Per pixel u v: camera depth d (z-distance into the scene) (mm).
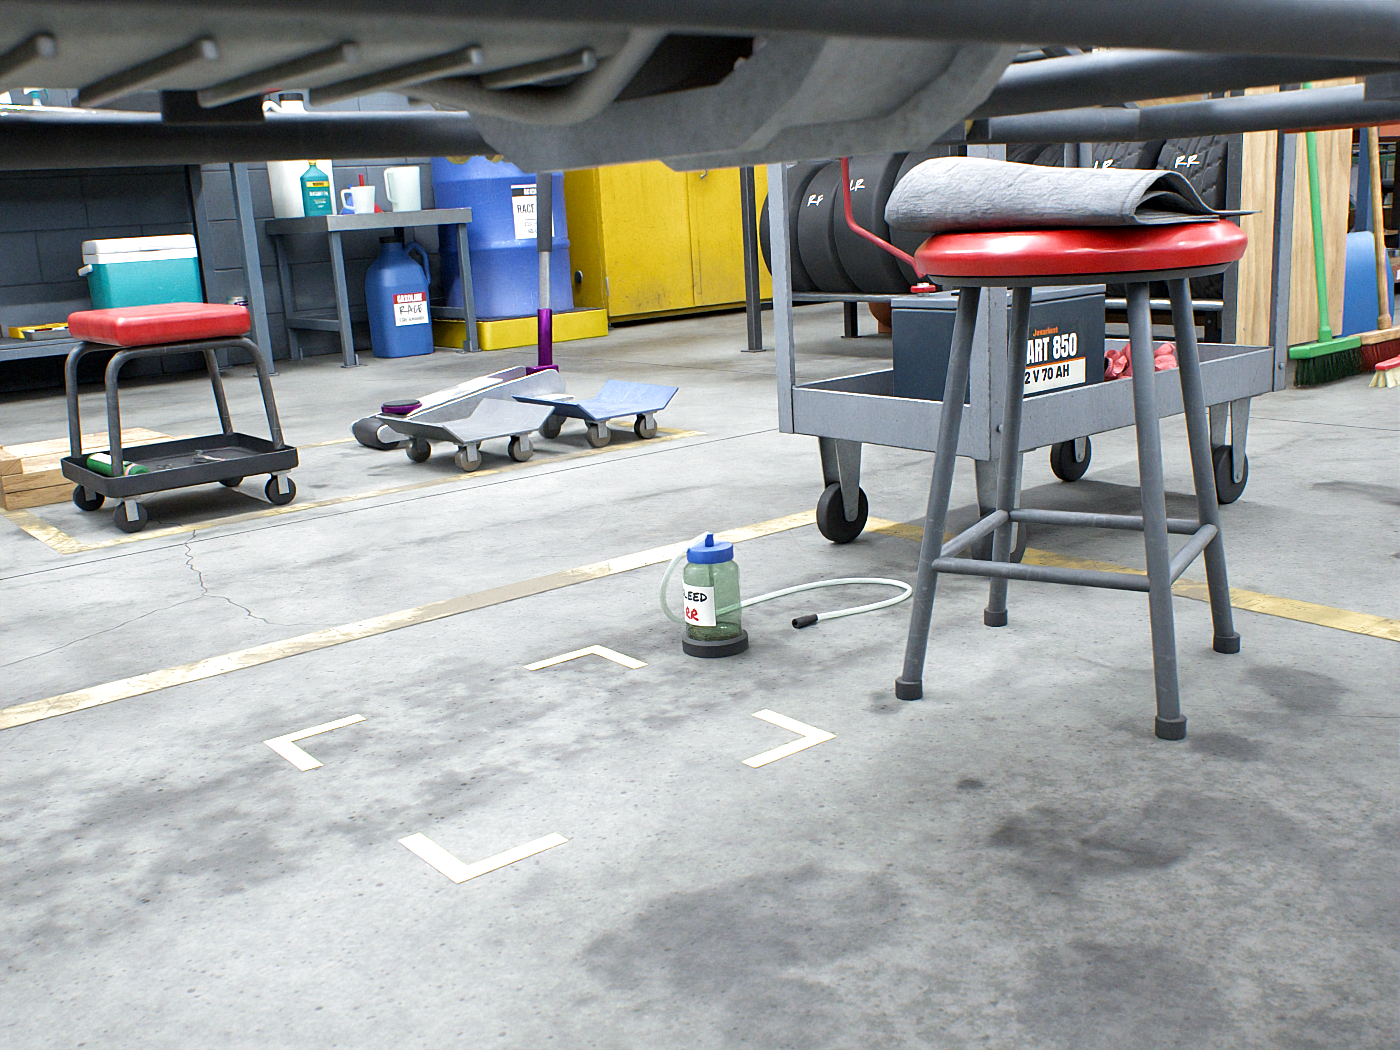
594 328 6055
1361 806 1168
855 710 1459
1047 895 1053
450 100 531
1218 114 919
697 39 520
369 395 4461
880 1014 913
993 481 1922
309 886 1139
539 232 3578
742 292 6865
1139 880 1067
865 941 1004
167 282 5108
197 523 2619
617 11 265
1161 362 2298
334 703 1577
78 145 630
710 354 5080
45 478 2893
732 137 498
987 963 965
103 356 5451
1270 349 2212
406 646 1775
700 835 1190
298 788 1342
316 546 2368
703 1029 908
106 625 1956
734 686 1554
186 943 1058
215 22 388
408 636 1817
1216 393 2127
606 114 556
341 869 1166
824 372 4346
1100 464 2663
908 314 2033
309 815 1278
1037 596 1827
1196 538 1465
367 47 428
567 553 2213
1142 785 1235
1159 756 1295
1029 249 1279
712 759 1352
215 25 389
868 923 1029
